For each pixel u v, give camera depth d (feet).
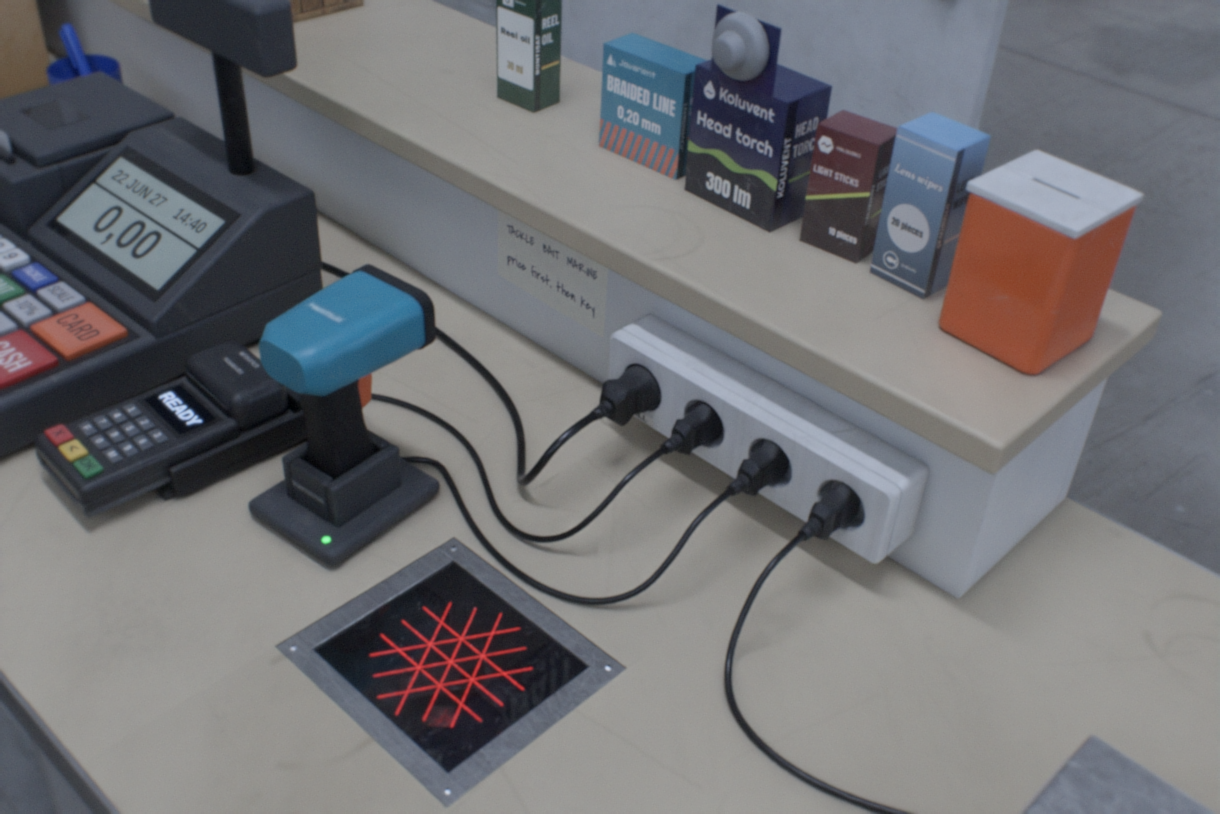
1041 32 14.653
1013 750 2.563
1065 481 3.131
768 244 3.111
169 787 2.390
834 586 2.914
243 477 3.111
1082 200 2.586
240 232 3.337
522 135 3.534
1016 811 2.446
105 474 2.886
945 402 2.618
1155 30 14.916
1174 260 10.460
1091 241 2.552
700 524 3.060
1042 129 12.446
